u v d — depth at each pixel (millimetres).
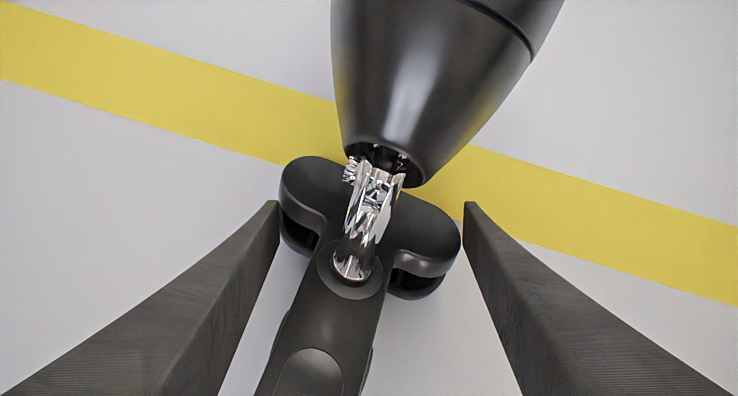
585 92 219
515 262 120
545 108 214
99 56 204
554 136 211
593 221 200
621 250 198
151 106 199
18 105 195
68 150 191
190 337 90
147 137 195
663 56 228
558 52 224
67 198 185
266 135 200
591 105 217
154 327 92
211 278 112
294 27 216
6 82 197
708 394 74
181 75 204
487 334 183
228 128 199
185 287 108
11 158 188
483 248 139
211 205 189
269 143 199
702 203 207
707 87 225
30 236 180
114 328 92
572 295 104
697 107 221
